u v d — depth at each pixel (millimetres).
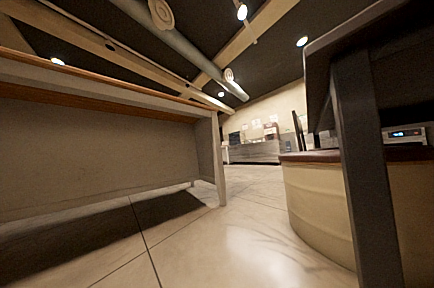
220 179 645
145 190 649
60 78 314
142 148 664
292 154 365
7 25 1114
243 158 2939
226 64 1782
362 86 161
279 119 2678
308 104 366
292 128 2499
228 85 2115
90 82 351
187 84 1967
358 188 171
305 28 1382
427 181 212
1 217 381
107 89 375
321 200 298
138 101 428
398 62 204
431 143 1203
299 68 2052
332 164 268
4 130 402
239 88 2335
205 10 1145
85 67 1714
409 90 317
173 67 1831
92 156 533
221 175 653
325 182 287
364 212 168
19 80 325
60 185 467
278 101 2662
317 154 291
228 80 1904
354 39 154
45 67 297
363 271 174
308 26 1361
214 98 2909
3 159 396
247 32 1333
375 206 161
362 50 158
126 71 1845
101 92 365
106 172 558
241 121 3467
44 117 458
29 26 1174
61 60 1570
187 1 1070
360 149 166
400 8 122
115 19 1166
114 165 579
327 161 273
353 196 175
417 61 205
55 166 464
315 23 1334
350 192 178
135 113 620
